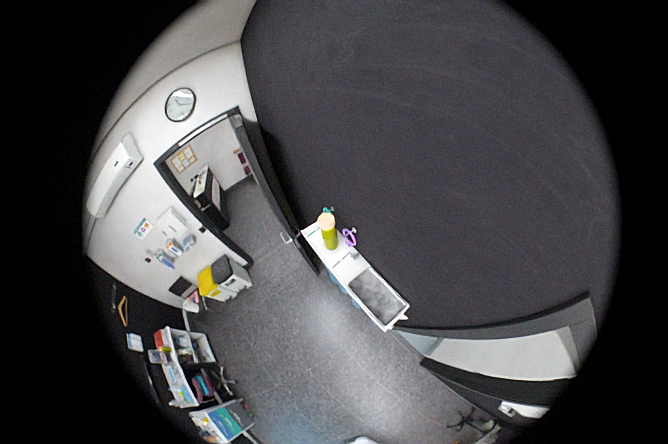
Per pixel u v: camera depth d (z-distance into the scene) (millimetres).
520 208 107
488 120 93
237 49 399
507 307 160
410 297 493
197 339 1133
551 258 75
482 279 201
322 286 2042
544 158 57
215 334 1373
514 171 97
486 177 133
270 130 808
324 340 1593
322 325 1716
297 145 566
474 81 76
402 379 1223
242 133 493
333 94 247
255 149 1216
